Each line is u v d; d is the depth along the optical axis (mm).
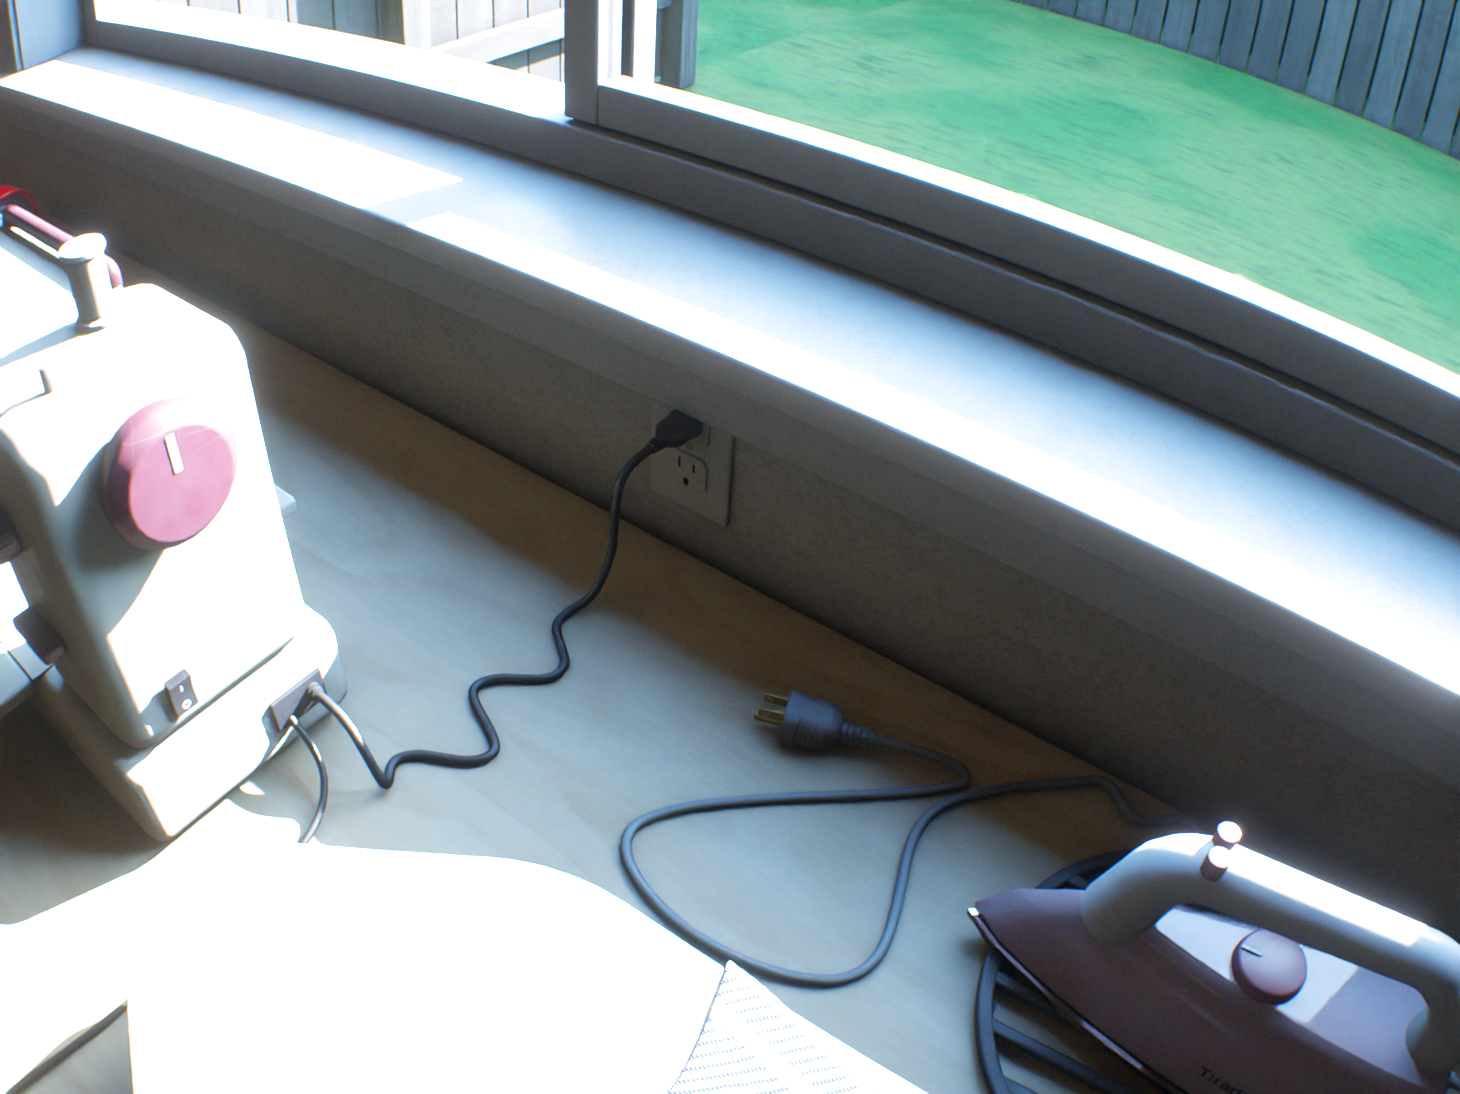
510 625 776
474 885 527
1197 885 482
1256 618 551
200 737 599
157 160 1030
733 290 737
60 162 1212
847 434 653
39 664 612
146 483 470
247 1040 451
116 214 1175
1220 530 581
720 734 716
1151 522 582
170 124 964
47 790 634
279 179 858
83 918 570
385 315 944
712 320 706
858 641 809
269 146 911
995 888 640
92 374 475
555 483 923
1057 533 601
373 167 873
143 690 547
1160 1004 517
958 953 607
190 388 500
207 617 569
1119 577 632
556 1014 480
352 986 479
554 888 529
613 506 747
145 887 593
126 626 521
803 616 800
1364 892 648
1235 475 620
